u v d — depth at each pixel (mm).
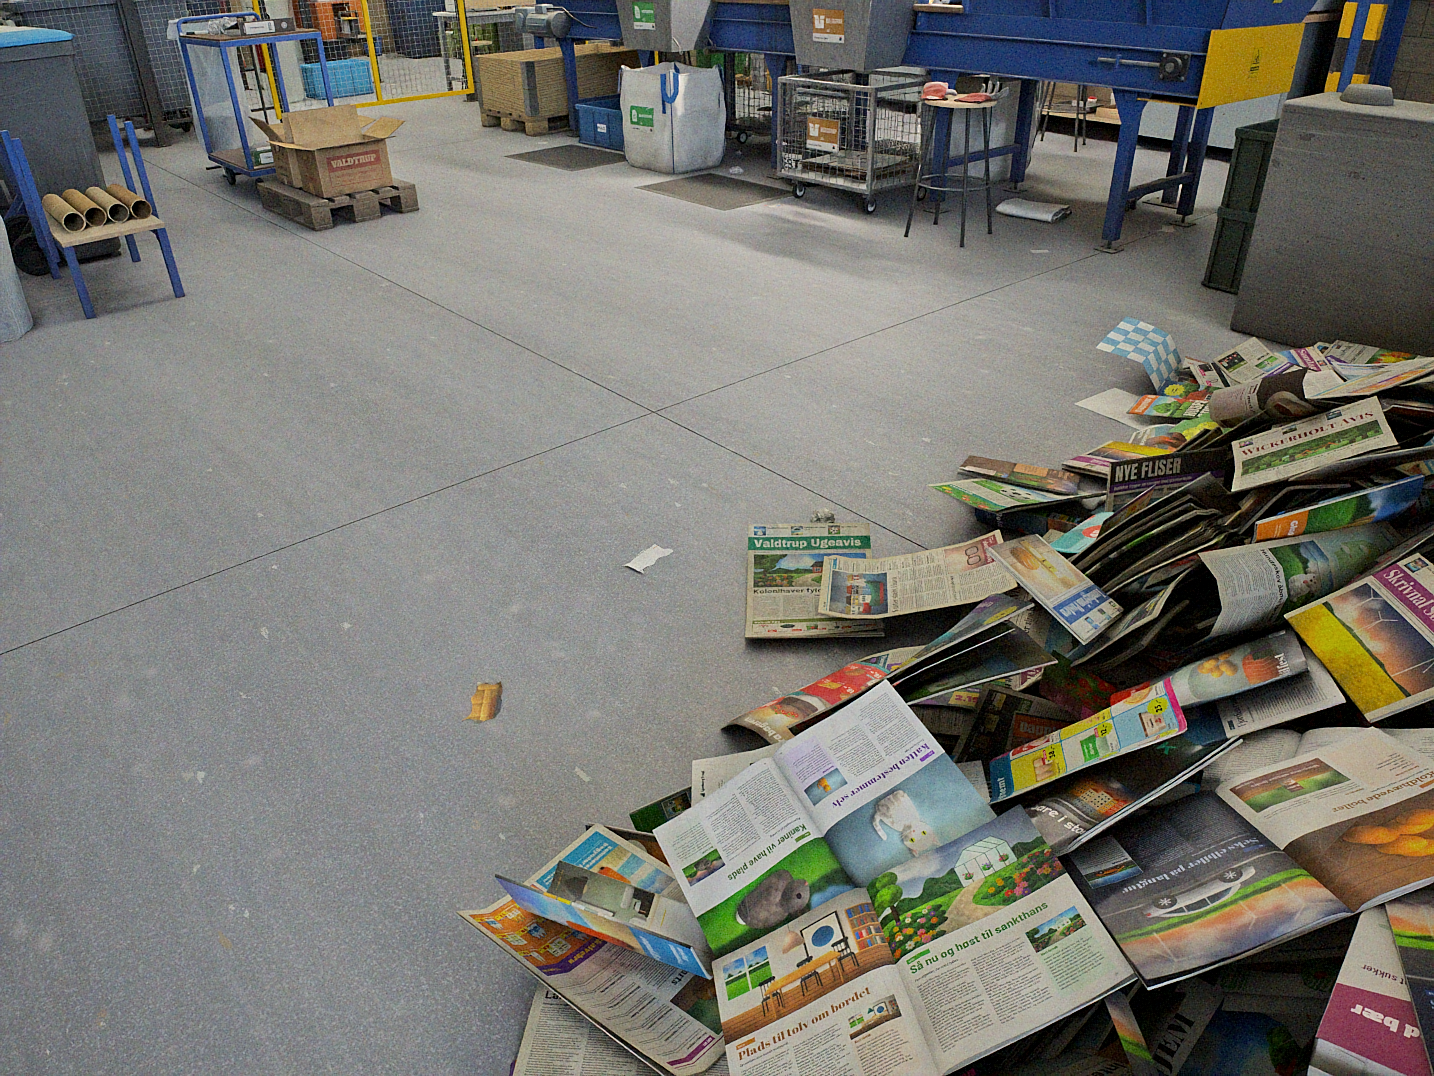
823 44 4740
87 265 4613
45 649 2016
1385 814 992
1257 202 3658
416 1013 1310
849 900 1198
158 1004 1318
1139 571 1673
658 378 3195
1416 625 1226
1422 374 2014
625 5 5729
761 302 3834
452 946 1400
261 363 3405
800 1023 1082
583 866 1413
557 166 6253
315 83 9608
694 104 5821
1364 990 802
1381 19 5263
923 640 1991
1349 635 1283
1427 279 2948
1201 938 929
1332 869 943
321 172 4951
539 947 1277
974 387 3085
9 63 4084
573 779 1682
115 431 2950
